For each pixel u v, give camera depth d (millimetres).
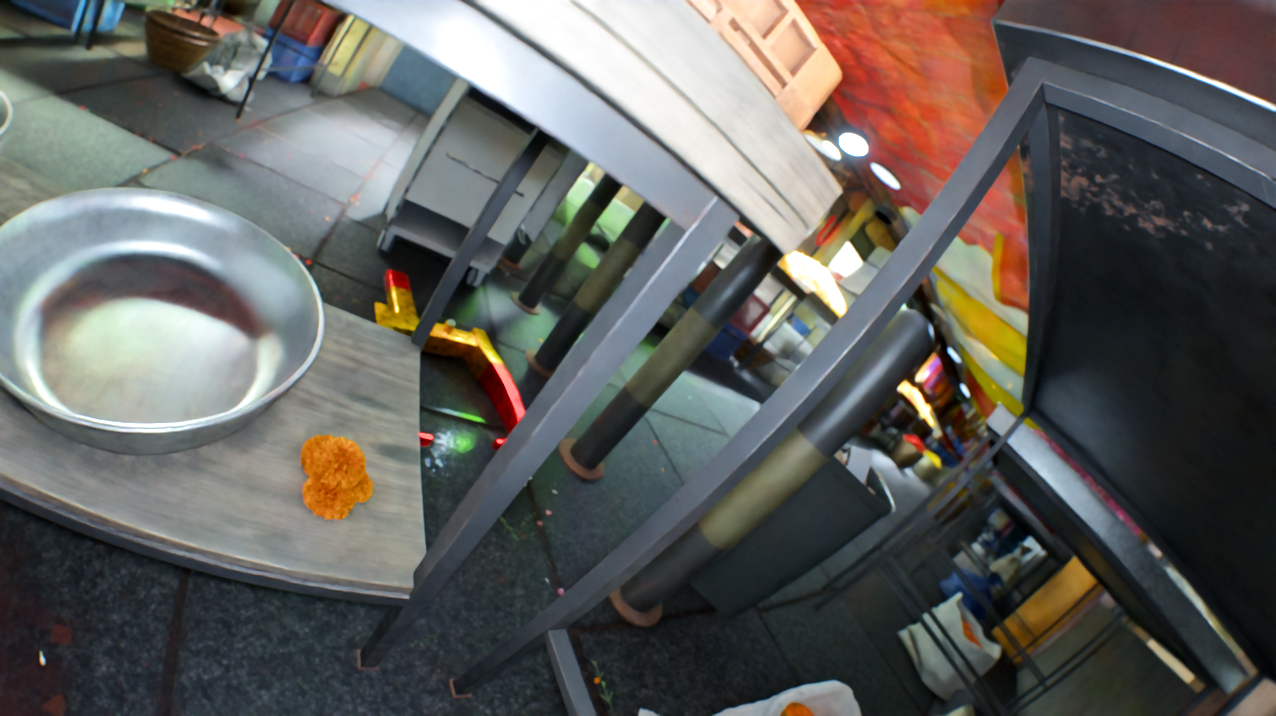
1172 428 320
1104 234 267
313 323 405
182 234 361
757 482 698
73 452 158
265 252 432
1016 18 186
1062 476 871
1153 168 163
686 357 1004
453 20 123
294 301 432
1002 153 216
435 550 317
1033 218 366
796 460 666
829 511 822
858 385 627
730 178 184
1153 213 189
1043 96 200
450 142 1202
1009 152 219
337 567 292
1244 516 200
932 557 2608
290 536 281
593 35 129
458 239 1561
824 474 827
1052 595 1935
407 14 115
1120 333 341
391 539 355
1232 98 71
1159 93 119
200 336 339
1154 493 468
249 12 2710
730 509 716
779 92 198
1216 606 325
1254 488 172
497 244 1573
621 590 820
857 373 634
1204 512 304
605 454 1113
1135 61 121
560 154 1436
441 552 307
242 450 301
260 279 433
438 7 118
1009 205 2662
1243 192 94
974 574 2073
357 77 2869
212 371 326
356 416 443
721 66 151
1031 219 371
